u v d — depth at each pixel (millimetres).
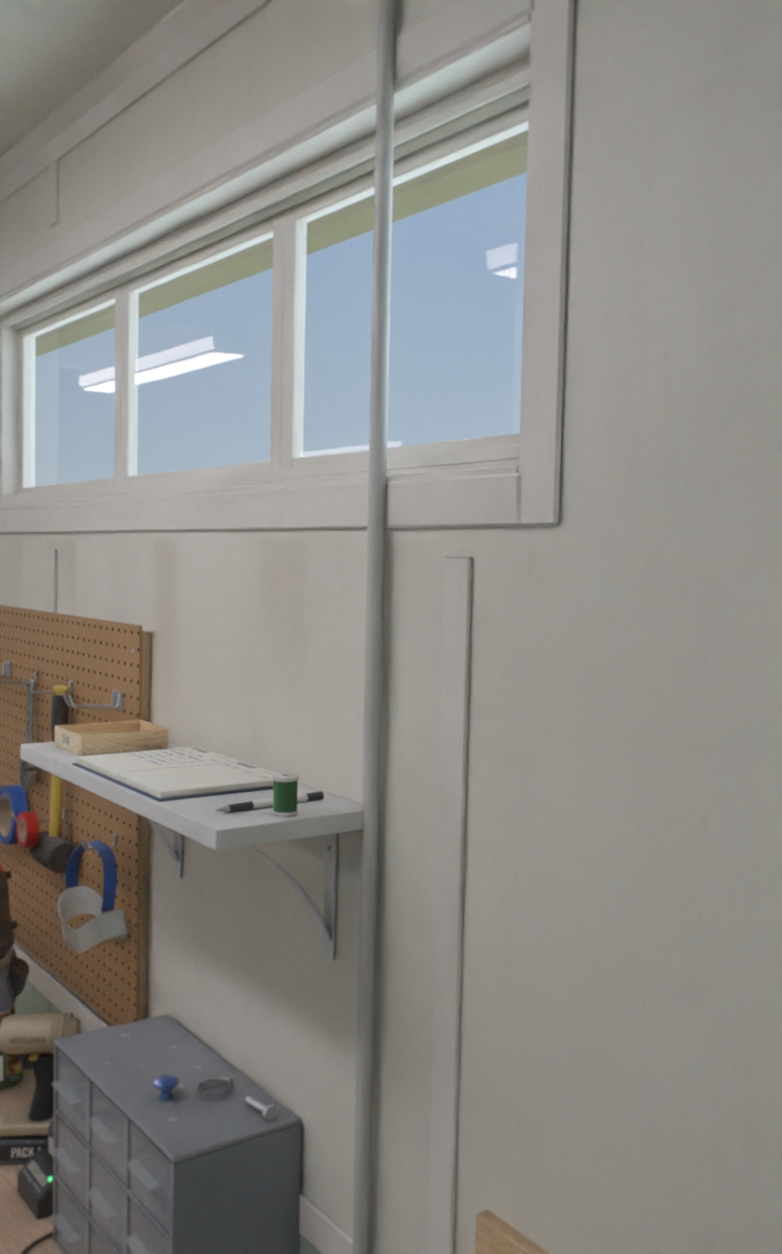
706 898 938
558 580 1069
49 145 2072
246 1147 1405
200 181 1623
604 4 1009
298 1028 1463
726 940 923
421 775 1245
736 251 902
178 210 1703
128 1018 1841
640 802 993
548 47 1056
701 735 939
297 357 1605
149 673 1804
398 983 1286
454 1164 1205
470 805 1179
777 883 883
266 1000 1529
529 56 1153
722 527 918
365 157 1387
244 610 1558
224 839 1192
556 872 1079
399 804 1278
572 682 1057
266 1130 1420
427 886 1240
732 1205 923
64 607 2108
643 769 990
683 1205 963
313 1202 1442
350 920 1362
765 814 890
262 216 1647
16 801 2179
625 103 992
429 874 1237
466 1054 1192
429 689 1231
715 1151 935
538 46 1067
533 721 1100
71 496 2196
